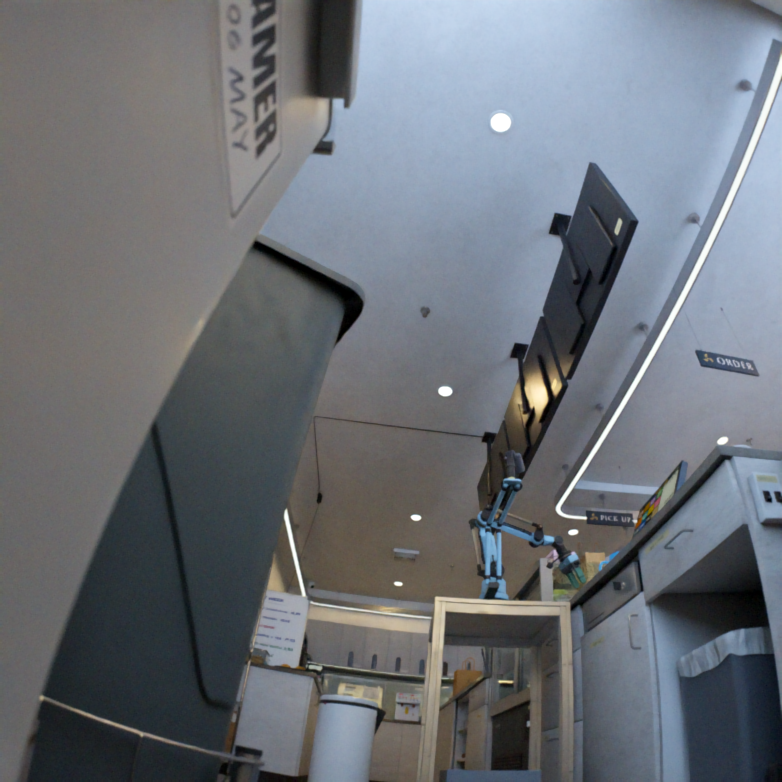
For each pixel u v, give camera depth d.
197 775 0.362
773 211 2.514
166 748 0.361
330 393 4.059
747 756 0.756
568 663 1.580
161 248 0.188
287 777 2.956
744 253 2.774
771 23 1.652
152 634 0.413
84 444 0.154
